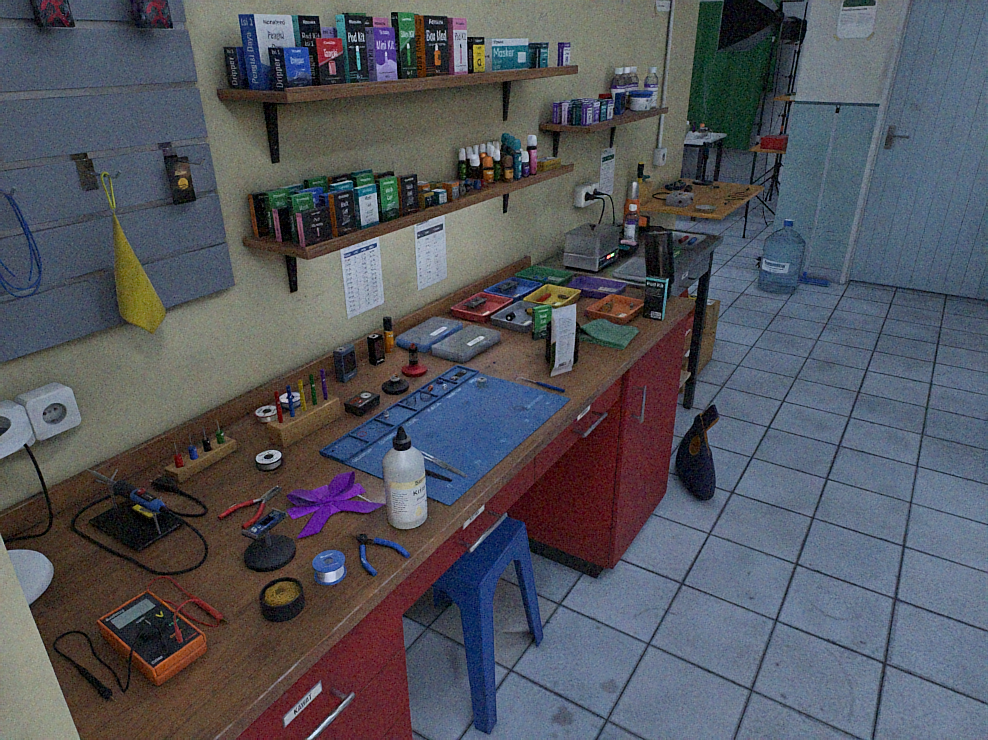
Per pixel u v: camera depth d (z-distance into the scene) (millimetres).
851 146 4705
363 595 1099
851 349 4014
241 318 1561
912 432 3182
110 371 1332
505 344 1985
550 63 2434
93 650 1002
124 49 1203
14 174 1106
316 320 1759
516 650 2065
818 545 2484
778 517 2627
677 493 2765
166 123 1295
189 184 1338
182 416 1490
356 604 1082
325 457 1458
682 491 2777
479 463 1429
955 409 3374
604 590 2285
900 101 4560
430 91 1929
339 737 1137
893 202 4790
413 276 2053
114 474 1266
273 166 1540
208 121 1385
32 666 654
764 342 4110
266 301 1610
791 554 2442
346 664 1105
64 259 1198
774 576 2343
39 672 661
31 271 1120
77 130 1169
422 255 2065
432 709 1887
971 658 2041
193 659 981
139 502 1196
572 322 1744
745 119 7687
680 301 2298
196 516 1278
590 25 2615
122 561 1174
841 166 4780
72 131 1163
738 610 2206
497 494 1468
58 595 1105
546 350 1895
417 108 1899
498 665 2016
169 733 887
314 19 1481
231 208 1474
